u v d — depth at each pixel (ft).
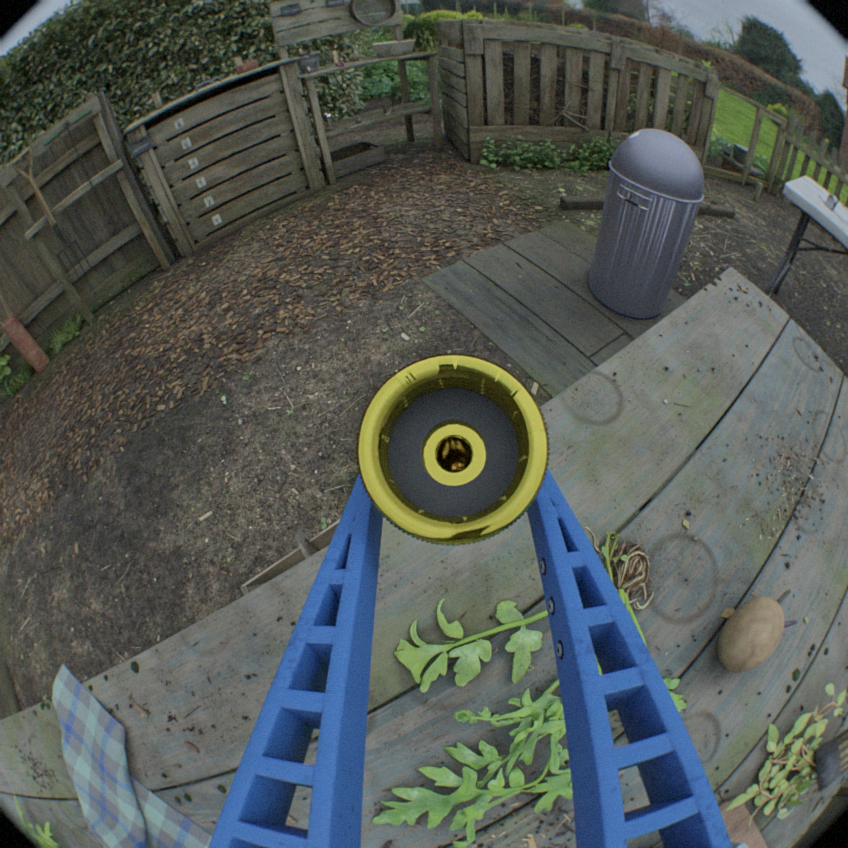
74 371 5.336
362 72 12.405
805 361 1.006
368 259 5.727
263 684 0.686
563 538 0.241
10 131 3.275
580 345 4.441
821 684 0.451
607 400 0.993
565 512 0.245
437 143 8.019
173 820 0.440
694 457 0.877
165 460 4.087
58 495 3.963
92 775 0.444
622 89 5.817
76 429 4.577
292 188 7.058
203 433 4.247
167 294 6.055
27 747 0.419
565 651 0.181
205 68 6.408
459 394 0.260
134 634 2.966
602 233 4.198
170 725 0.611
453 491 0.249
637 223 3.584
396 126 9.865
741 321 1.124
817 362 0.998
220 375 4.714
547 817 0.479
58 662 2.652
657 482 0.856
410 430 0.259
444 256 5.566
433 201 6.602
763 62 25.248
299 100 5.567
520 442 0.239
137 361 5.158
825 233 6.663
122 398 4.740
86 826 0.303
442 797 0.503
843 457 0.784
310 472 3.860
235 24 5.713
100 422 4.551
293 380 4.513
